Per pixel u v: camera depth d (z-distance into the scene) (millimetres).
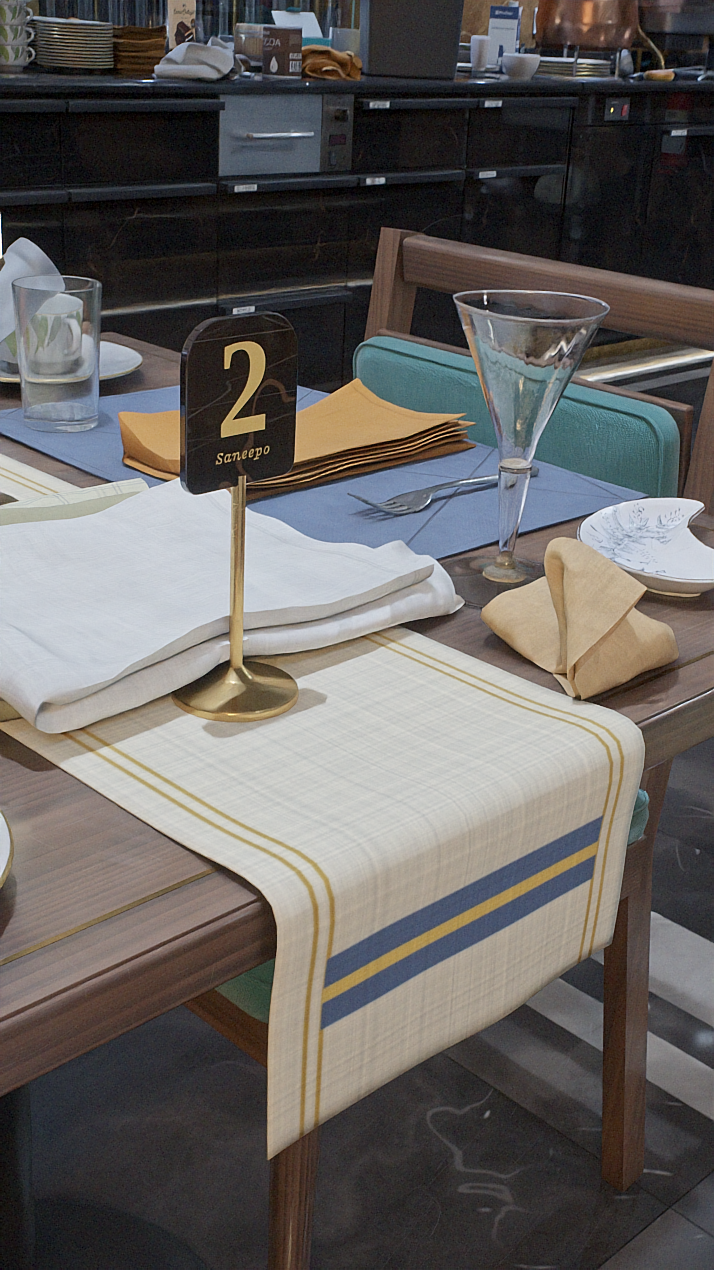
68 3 6100
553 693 771
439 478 1112
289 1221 1104
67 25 3432
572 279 1274
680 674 807
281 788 666
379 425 1196
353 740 713
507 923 704
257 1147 1524
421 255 1391
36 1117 1549
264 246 3844
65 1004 527
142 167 3515
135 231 3556
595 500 1080
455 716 743
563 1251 1419
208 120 3604
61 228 3414
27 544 846
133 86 3399
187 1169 1491
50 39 3452
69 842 617
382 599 827
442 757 698
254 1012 1016
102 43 3488
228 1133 1541
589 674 757
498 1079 1639
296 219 3891
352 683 773
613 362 5049
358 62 3946
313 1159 1091
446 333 4431
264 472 717
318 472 1086
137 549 874
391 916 634
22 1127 1123
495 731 726
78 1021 534
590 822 726
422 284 1405
